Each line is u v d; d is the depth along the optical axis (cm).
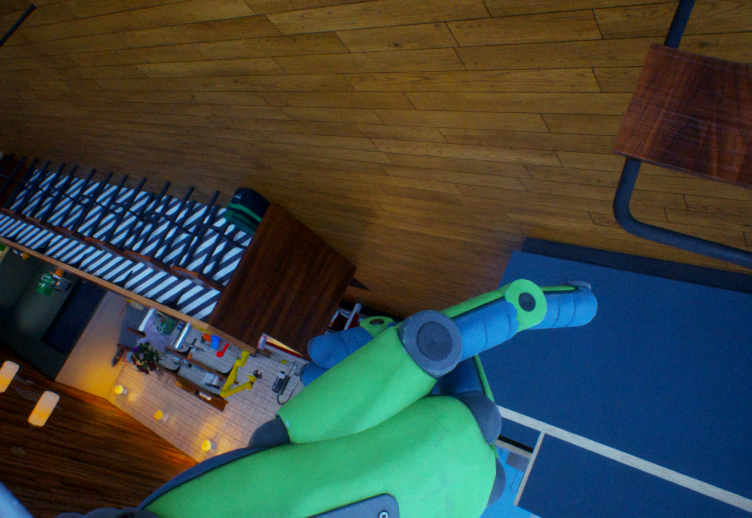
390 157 307.9
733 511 221.9
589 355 275.0
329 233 487.7
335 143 321.8
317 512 15.2
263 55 268.9
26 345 1011.3
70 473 499.3
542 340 289.9
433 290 508.3
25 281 1104.9
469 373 20.5
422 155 290.4
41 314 1031.9
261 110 324.5
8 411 605.2
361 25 217.8
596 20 168.8
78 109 476.9
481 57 204.8
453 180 300.4
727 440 232.8
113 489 511.3
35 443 538.0
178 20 273.6
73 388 942.8
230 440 805.9
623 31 168.1
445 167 291.3
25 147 726.9
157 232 607.8
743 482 224.3
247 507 14.7
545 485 259.7
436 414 17.7
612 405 260.2
